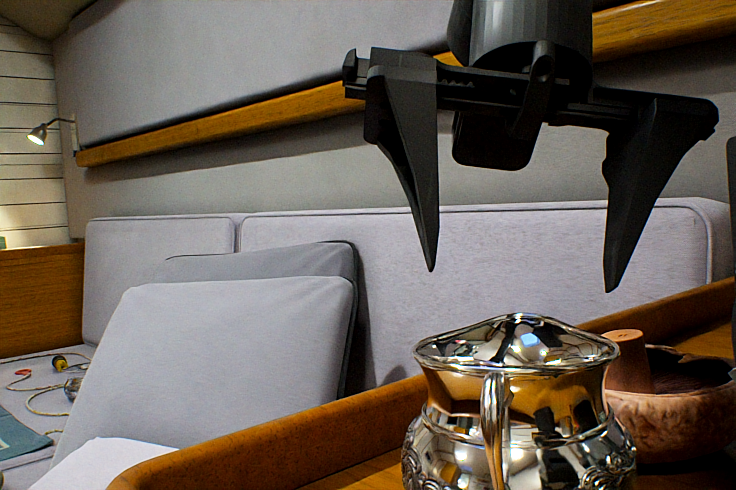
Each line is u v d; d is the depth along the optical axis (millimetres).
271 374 859
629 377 329
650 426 287
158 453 754
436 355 269
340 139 1273
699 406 286
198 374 875
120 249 1903
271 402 837
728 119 749
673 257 712
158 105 1764
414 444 243
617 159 311
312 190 1356
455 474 220
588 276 787
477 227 917
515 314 294
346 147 1261
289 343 883
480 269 911
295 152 1389
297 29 1264
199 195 1732
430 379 239
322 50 1216
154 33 1734
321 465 318
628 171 290
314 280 954
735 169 138
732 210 140
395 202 1173
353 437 330
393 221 1050
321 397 845
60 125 2540
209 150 1669
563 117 305
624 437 233
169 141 1711
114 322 1007
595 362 217
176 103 1683
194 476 274
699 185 779
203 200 1718
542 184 941
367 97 291
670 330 557
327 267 1059
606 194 869
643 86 818
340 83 1173
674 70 788
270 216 1331
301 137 1368
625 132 306
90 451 791
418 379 365
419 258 1000
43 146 2521
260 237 1342
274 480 300
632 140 296
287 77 1308
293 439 307
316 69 1236
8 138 2442
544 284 833
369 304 1082
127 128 1938
